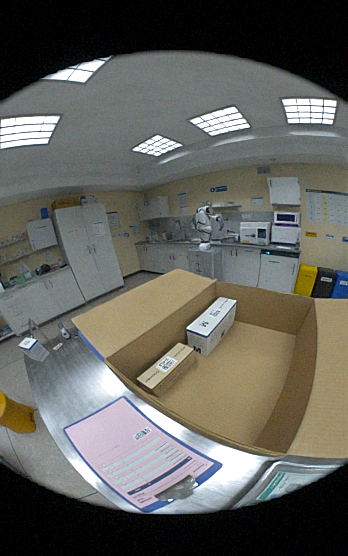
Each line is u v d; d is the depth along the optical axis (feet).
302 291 6.428
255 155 4.403
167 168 7.426
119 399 0.991
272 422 0.539
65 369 1.297
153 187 10.410
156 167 7.205
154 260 11.576
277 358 1.198
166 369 1.059
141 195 11.327
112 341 0.985
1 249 5.154
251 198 6.905
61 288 7.021
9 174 2.919
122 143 4.350
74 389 1.052
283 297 1.373
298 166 4.277
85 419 0.737
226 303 1.679
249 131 3.301
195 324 1.406
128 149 5.067
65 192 6.724
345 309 0.803
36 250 6.855
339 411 0.213
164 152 5.967
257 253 6.613
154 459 0.436
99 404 0.924
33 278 5.973
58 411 0.758
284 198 5.147
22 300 5.435
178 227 10.772
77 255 7.459
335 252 5.209
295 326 1.387
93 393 1.038
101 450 0.464
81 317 1.176
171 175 7.764
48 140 2.342
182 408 0.891
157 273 12.415
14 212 5.109
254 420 0.664
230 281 8.305
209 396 0.975
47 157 3.474
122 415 0.829
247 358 1.299
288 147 3.256
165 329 1.270
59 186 5.532
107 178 7.341
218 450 0.480
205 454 0.462
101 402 0.948
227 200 7.834
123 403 0.950
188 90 1.265
